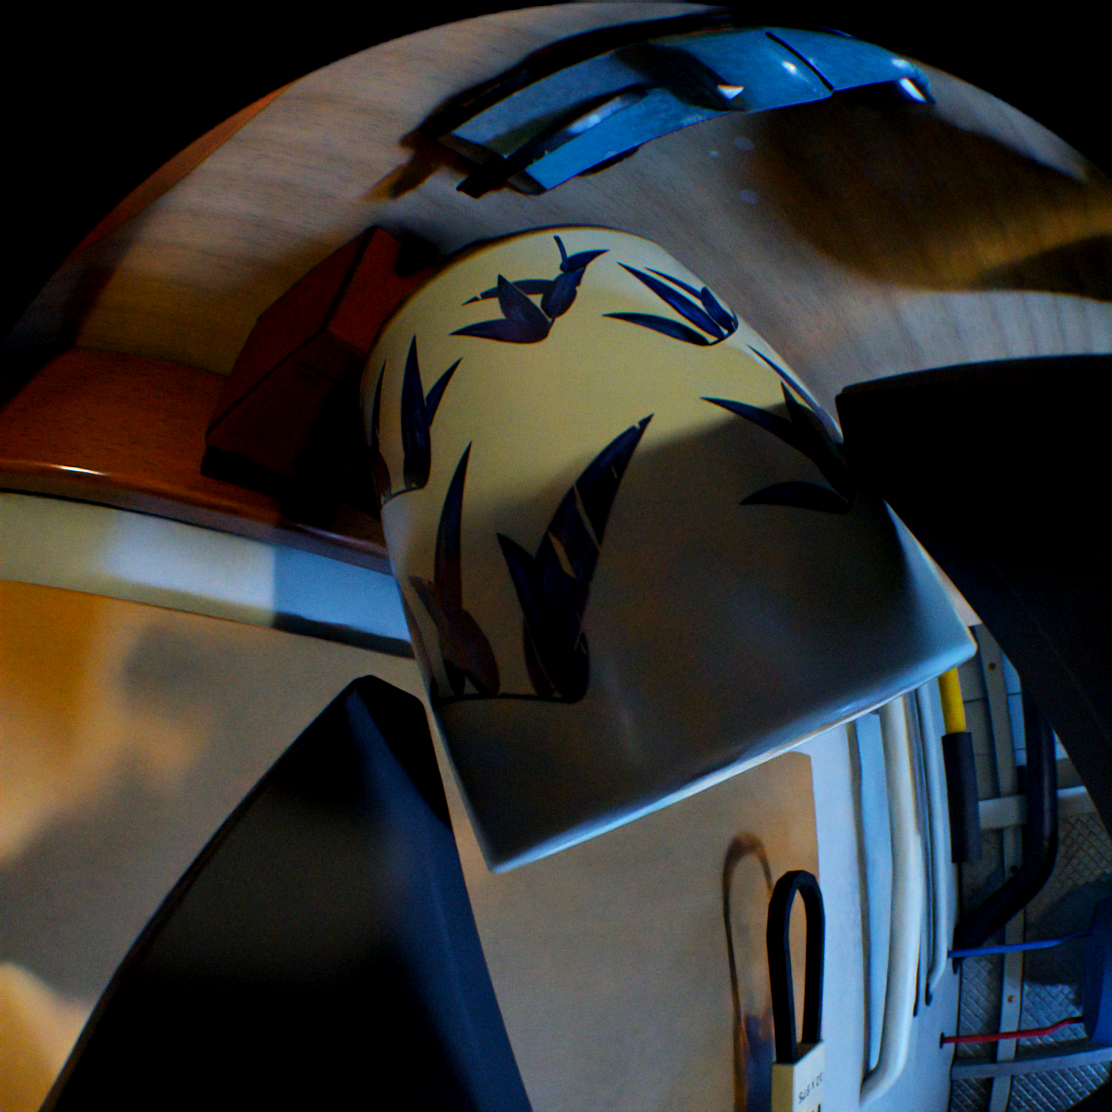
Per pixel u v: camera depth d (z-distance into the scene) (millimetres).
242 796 143
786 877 344
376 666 186
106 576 118
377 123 54
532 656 59
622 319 60
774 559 54
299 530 162
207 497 133
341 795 60
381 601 206
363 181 76
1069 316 108
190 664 133
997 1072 1107
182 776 128
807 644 53
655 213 106
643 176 92
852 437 62
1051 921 1143
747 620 53
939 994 1004
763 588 54
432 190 87
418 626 73
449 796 203
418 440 67
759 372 63
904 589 58
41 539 94
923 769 986
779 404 61
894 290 126
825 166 81
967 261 103
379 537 185
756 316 147
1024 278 101
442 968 62
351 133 55
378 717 72
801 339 156
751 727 52
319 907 50
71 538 105
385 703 75
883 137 63
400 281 104
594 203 101
